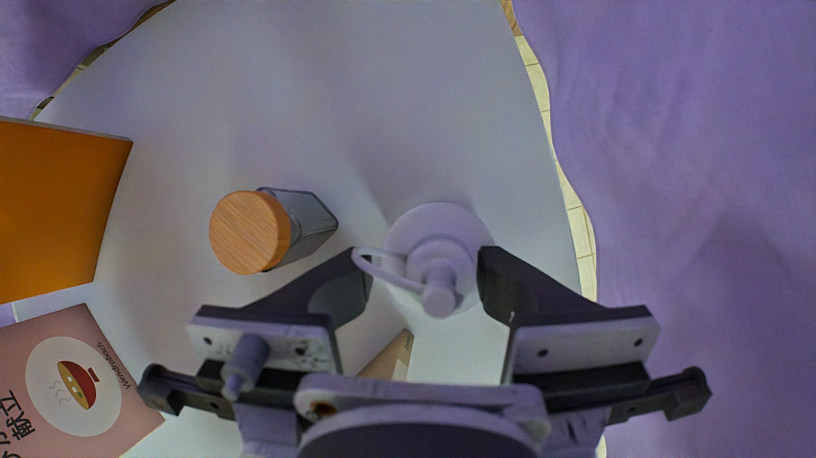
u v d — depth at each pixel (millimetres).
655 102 122
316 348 85
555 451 65
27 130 167
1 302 183
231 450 320
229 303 305
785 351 73
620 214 210
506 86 270
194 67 294
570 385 79
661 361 169
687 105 102
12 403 160
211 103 295
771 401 75
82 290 329
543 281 121
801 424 56
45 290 245
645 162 150
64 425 202
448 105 276
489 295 137
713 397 115
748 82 67
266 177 294
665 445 149
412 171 282
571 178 260
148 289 315
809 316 63
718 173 100
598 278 268
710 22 74
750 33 58
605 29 151
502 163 275
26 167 180
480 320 285
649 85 123
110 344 329
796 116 52
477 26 269
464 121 275
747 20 57
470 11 268
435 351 290
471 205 279
